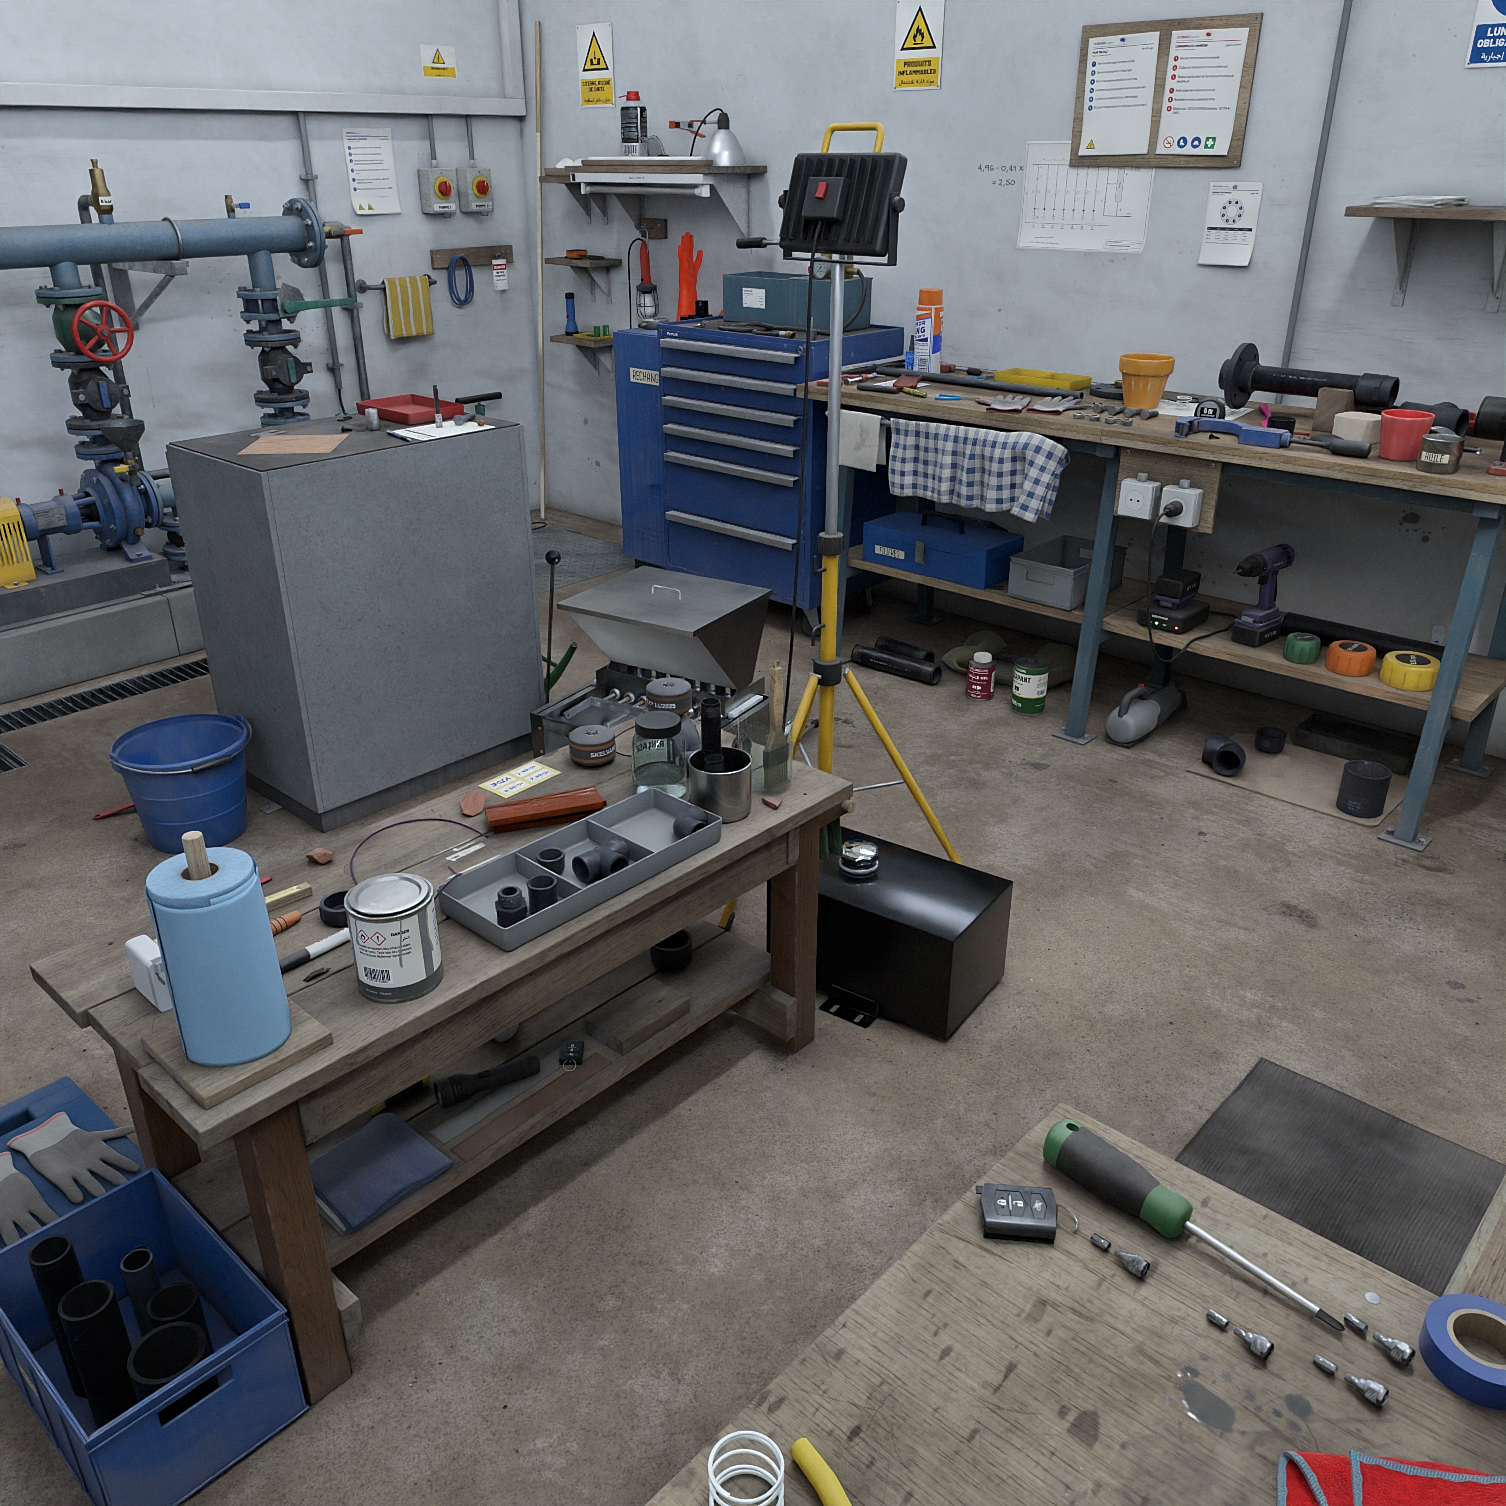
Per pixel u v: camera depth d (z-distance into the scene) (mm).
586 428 5520
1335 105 3186
